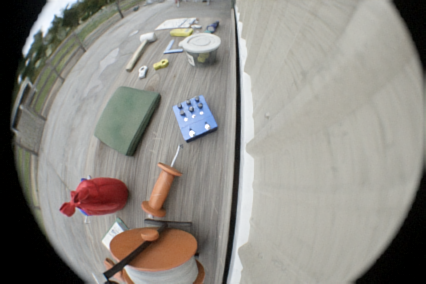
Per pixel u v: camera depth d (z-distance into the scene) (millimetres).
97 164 282
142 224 228
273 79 164
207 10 3075
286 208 93
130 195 263
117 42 2209
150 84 439
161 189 243
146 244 114
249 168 223
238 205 212
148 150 332
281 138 121
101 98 1381
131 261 58
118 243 90
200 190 297
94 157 290
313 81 63
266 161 172
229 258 222
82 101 1338
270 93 179
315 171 71
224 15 2839
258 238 124
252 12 287
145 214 245
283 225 86
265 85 205
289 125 99
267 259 77
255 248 119
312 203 60
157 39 604
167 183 255
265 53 195
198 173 317
